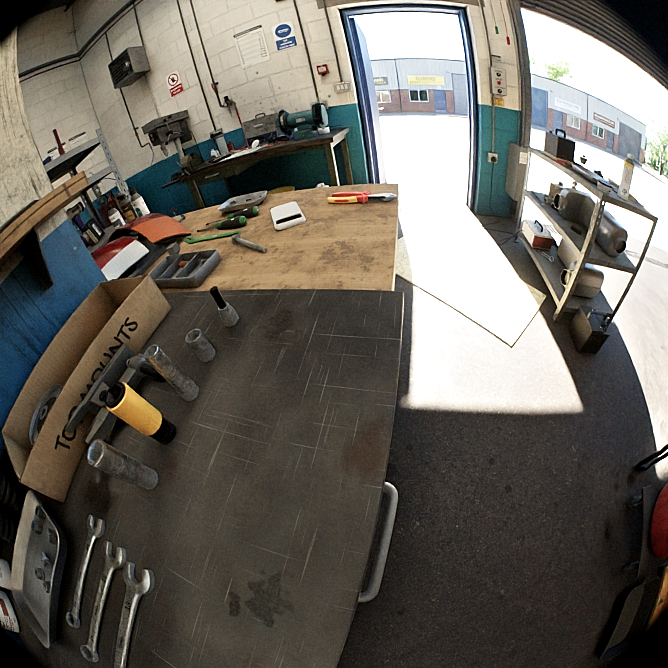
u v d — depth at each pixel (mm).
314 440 223
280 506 188
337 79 1603
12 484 160
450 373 1216
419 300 1585
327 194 766
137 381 286
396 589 652
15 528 129
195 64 1501
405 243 2025
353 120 1889
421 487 904
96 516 182
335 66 1505
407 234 2142
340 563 150
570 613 293
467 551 686
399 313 305
